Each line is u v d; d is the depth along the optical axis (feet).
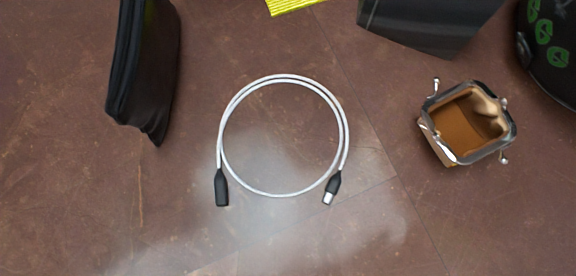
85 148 1.313
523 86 1.368
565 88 1.192
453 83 1.370
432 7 1.143
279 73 1.377
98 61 1.387
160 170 1.296
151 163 1.302
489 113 1.192
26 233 1.248
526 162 1.304
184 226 1.254
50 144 1.316
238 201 1.273
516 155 1.310
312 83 1.362
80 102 1.351
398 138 1.323
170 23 1.253
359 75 1.376
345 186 1.285
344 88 1.364
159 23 1.153
